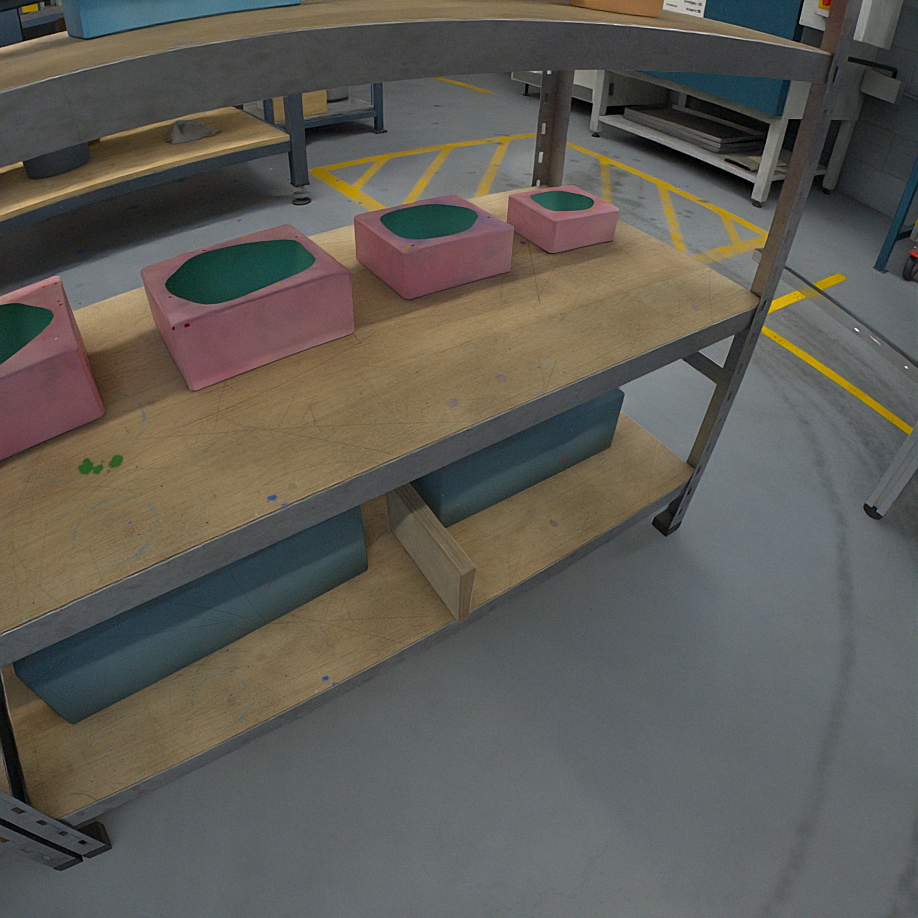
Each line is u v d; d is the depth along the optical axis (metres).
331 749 0.761
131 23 0.331
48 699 0.571
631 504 0.896
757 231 2.061
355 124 2.846
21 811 0.521
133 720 0.634
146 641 0.618
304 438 0.510
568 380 0.576
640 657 0.868
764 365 1.419
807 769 0.729
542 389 0.565
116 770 0.589
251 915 0.599
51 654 0.548
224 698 0.664
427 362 0.590
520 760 0.758
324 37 0.258
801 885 0.615
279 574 0.693
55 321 0.501
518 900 0.627
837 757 0.738
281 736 0.770
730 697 0.817
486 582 0.794
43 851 0.553
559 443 0.882
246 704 0.661
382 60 0.283
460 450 0.538
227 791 0.709
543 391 0.563
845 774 0.718
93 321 0.644
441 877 0.647
